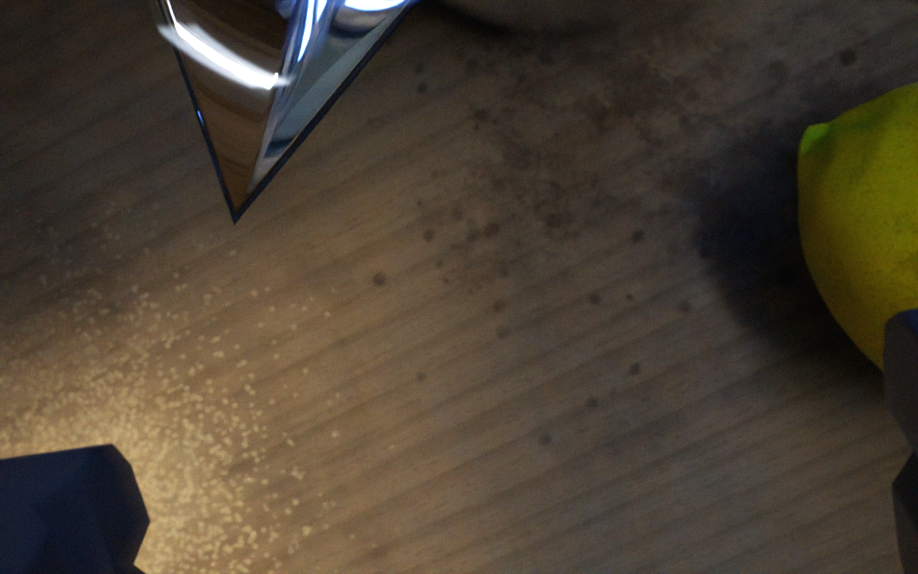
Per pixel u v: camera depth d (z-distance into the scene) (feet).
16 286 1.351
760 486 1.267
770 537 1.270
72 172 1.330
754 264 1.246
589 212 1.262
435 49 1.267
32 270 1.347
